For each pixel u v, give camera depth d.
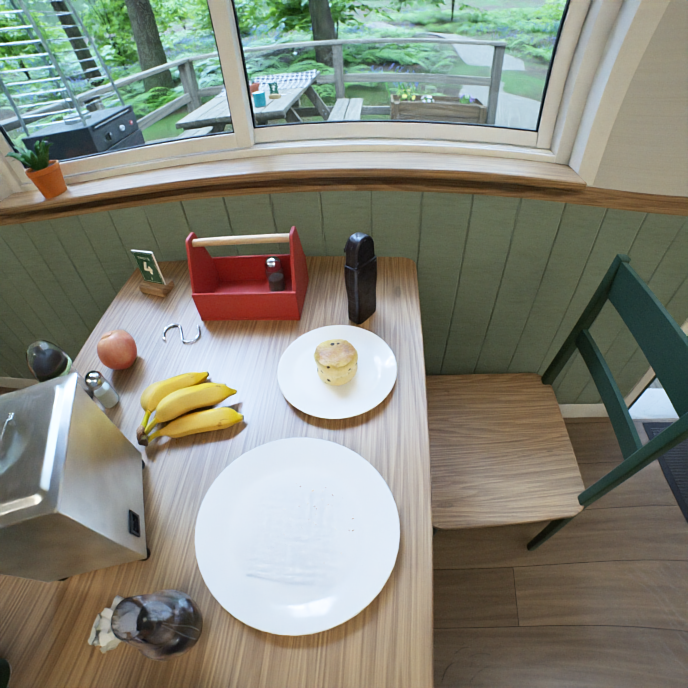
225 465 0.543
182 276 0.876
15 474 0.302
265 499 0.498
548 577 0.990
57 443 0.332
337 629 0.385
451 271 0.932
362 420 0.585
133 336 0.745
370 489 0.495
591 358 0.762
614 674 0.811
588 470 1.214
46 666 0.359
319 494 0.500
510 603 0.954
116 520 0.392
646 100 0.571
